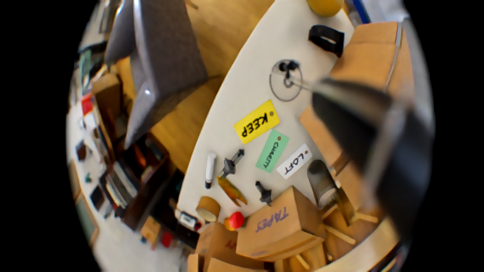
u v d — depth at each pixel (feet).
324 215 1.278
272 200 1.167
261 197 1.056
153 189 3.498
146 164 3.256
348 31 0.459
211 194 1.238
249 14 2.250
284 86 0.659
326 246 1.013
